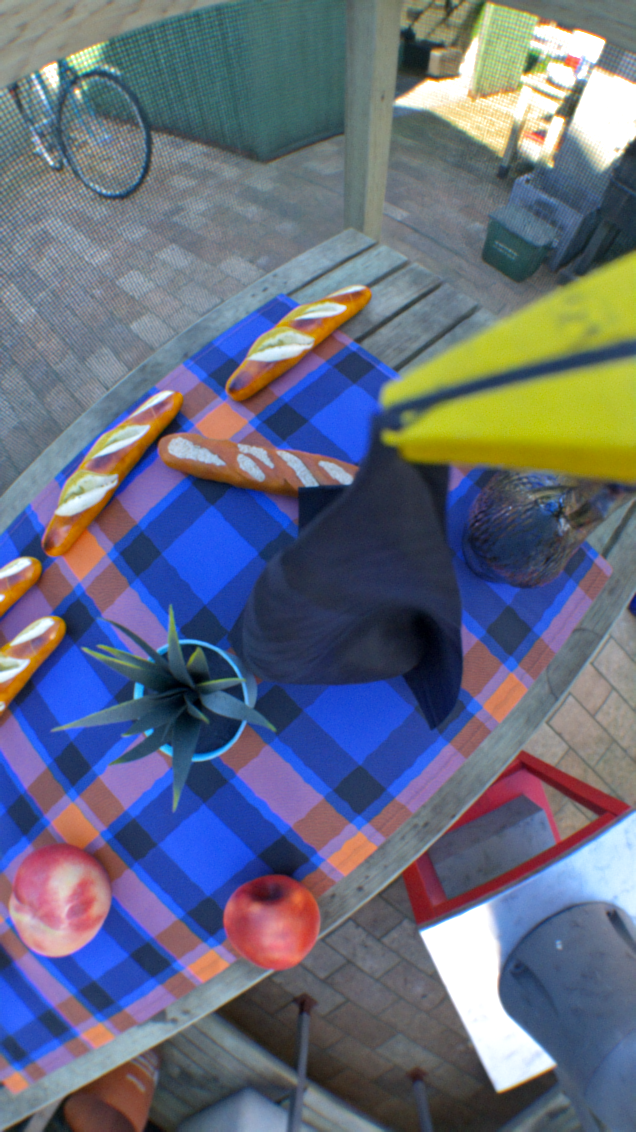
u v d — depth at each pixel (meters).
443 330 0.388
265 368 0.341
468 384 0.057
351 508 0.083
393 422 0.064
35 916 0.196
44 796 0.279
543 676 0.303
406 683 0.303
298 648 0.179
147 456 0.351
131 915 0.255
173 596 0.321
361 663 0.255
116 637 0.313
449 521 0.332
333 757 0.291
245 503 0.338
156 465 0.349
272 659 0.194
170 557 0.328
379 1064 0.723
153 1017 0.228
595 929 0.345
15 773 0.283
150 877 0.265
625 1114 0.157
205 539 0.332
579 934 0.347
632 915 0.381
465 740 0.291
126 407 0.366
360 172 0.394
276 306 0.392
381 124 0.331
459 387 0.058
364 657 0.252
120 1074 0.412
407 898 0.876
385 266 0.408
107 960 0.242
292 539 0.330
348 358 0.372
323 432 0.353
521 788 0.749
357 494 0.079
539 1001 0.304
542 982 0.317
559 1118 0.442
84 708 0.299
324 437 0.352
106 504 0.341
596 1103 0.178
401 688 0.302
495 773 0.286
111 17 0.129
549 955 0.341
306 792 0.284
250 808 0.281
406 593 0.147
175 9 0.145
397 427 0.063
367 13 0.206
